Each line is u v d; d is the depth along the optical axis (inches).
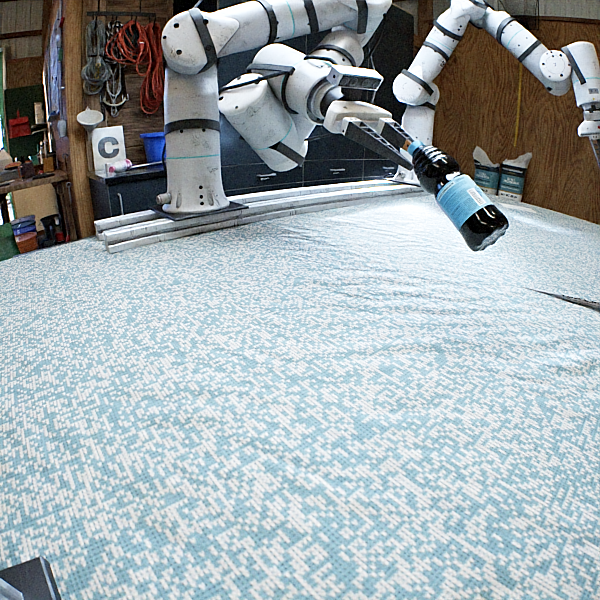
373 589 5.96
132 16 60.04
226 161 67.40
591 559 5.40
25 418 9.84
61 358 13.17
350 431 10.49
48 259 24.30
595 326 16.00
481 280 21.55
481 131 127.03
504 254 26.82
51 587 4.87
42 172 71.89
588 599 4.49
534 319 16.84
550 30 87.75
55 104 80.25
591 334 15.25
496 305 18.32
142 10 60.98
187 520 7.51
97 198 65.33
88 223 75.43
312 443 10.06
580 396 11.10
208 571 6.32
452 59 123.91
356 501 8.19
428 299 18.89
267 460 9.45
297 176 80.44
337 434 10.39
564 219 45.02
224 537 7.17
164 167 32.67
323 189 43.23
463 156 137.44
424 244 28.10
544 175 112.50
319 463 9.37
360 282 20.79
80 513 7.16
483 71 115.96
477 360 13.72
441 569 6.22
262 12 21.78
